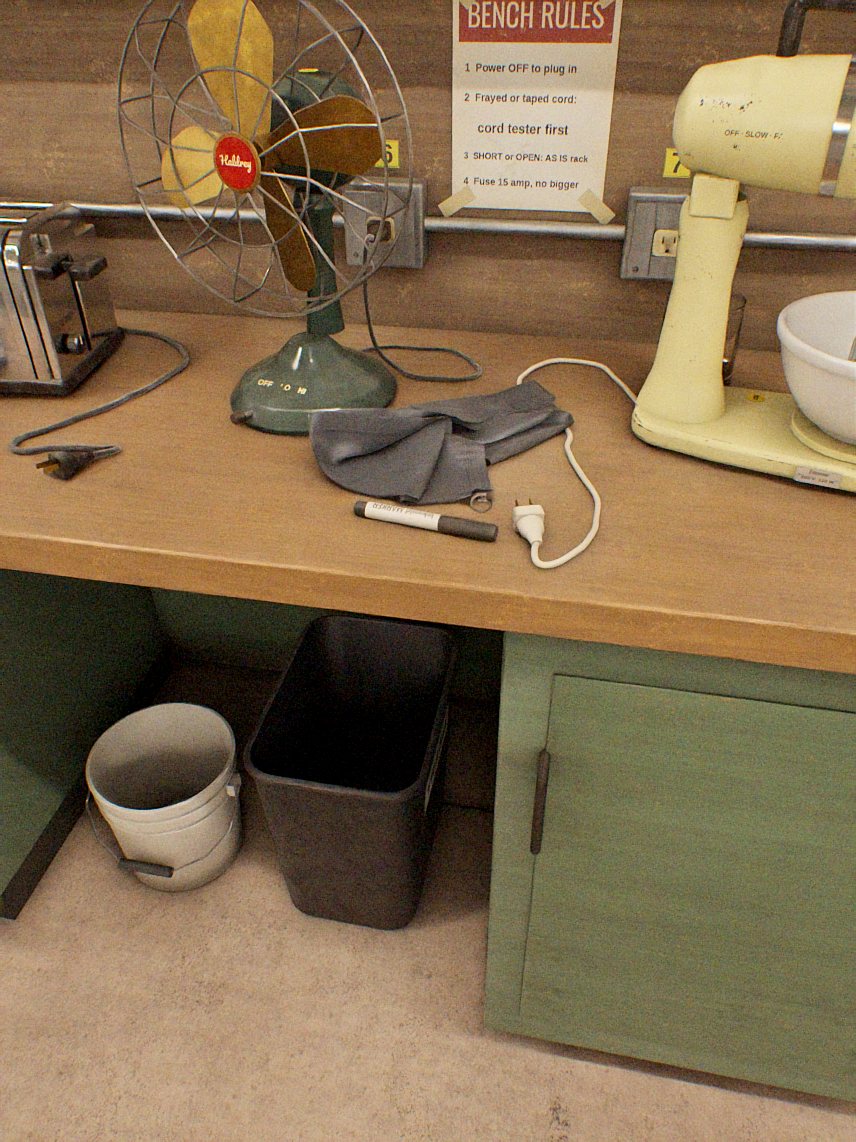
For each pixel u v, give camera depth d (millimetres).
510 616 750
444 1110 1250
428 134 1044
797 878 911
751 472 880
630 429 955
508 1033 1333
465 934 1462
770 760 821
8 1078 1293
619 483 868
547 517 822
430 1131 1229
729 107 729
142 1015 1363
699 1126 1228
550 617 741
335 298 853
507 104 1006
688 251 825
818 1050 1092
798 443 865
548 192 1053
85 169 1154
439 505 841
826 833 863
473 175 1059
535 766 896
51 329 985
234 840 1555
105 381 1072
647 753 849
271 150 781
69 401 1030
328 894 1426
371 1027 1343
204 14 777
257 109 812
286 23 1005
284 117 853
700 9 918
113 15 1037
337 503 846
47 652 1481
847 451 833
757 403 934
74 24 1052
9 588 1363
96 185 1164
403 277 1152
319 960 1430
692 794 869
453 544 790
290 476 888
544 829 948
